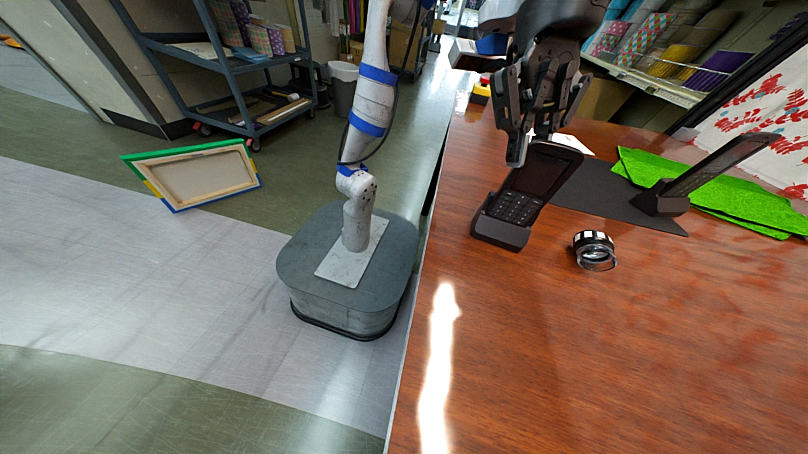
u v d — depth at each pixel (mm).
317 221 894
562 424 208
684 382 257
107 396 712
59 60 1323
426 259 304
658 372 258
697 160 766
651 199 477
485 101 854
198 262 1004
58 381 726
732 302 351
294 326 887
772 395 268
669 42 1681
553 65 231
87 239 1010
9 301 842
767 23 1379
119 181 1242
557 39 231
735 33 1488
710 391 256
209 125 1626
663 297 334
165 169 1061
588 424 212
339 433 713
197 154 1080
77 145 1368
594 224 432
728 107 833
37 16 1190
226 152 1183
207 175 1183
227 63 1239
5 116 1426
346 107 2229
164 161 1019
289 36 1685
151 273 948
